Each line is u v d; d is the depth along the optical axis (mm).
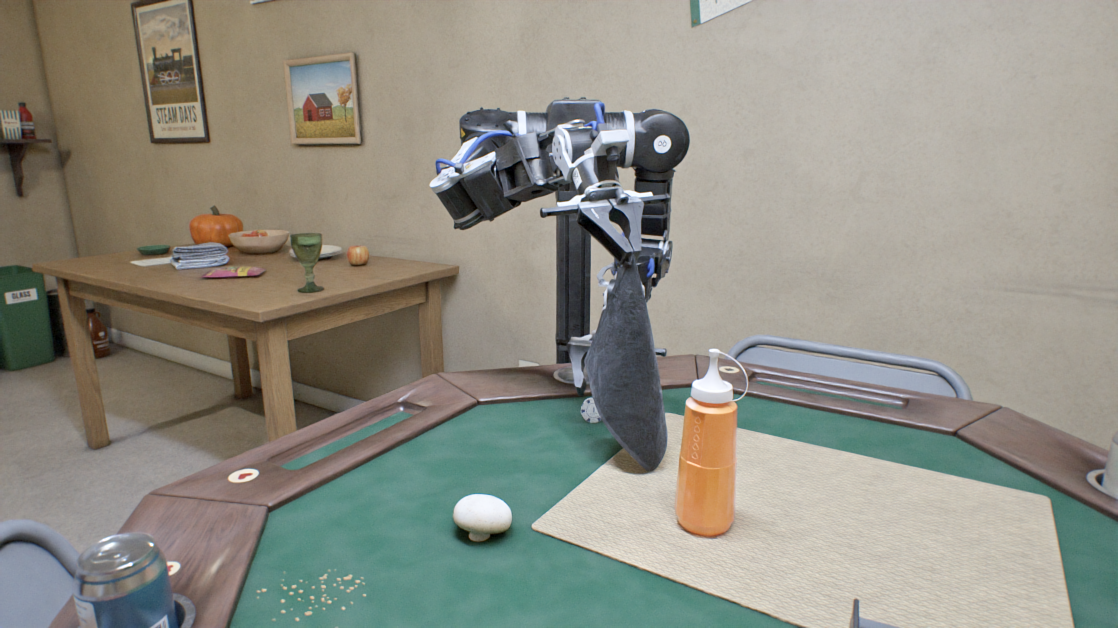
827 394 1112
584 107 1135
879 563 648
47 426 2834
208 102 3030
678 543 683
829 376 1154
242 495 768
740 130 1764
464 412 1032
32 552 701
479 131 1127
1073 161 1402
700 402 674
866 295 1680
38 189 3885
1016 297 1508
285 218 2900
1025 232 1473
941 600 595
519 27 2064
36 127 3837
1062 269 1451
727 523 690
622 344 812
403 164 2452
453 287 2444
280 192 2881
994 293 1529
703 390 666
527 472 840
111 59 3410
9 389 3275
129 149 3498
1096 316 1435
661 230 1274
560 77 2023
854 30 1572
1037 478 813
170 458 2536
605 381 832
